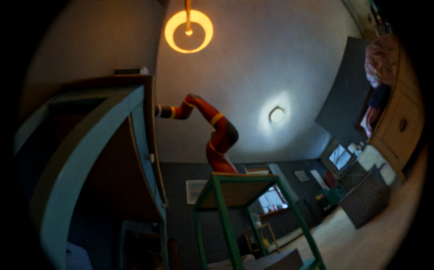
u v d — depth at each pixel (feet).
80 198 0.930
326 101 8.582
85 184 1.061
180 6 3.145
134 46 2.191
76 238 0.506
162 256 1.695
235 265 0.720
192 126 7.665
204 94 6.511
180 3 3.027
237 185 1.890
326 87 7.697
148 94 1.003
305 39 4.936
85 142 0.290
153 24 2.702
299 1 3.018
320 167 14.376
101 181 1.074
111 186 1.171
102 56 1.154
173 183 7.865
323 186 10.990
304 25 4.243
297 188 10.119
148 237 2.355
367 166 4.150
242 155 10.622
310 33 4.601
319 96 8.211
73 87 0.598
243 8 3.660
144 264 2.550
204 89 6.323
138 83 0.906
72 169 0.207
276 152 11.643
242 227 6.429
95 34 0.702
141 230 3.446
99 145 0.393
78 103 0.514
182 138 8.069
